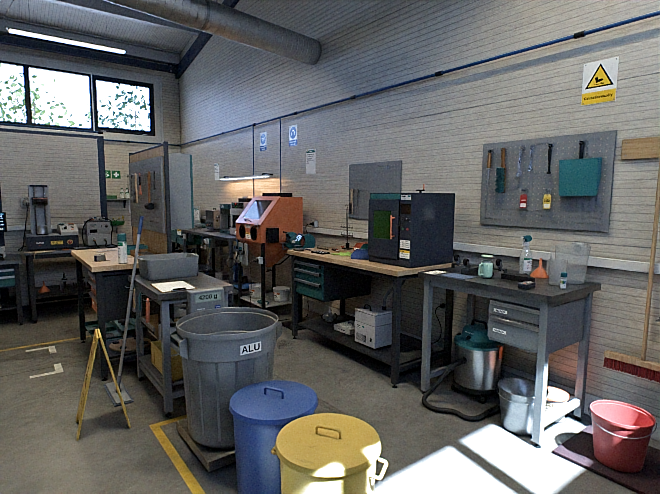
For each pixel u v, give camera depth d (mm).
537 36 3020
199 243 7300
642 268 2572
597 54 2728
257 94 6265
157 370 3076
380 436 2615
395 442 2552
